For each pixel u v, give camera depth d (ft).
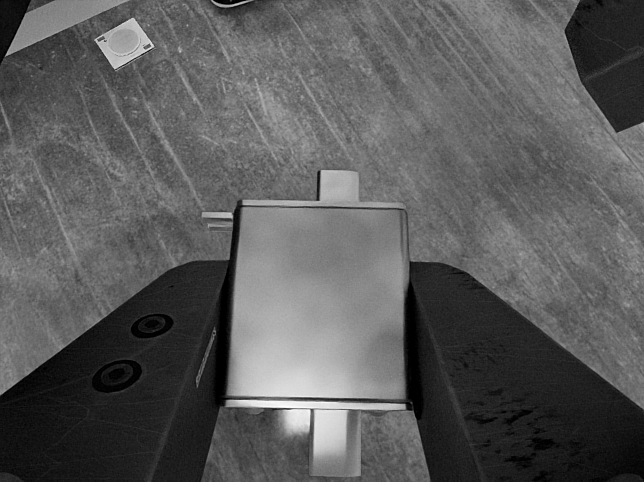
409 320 0.354
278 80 0.651
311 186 0.605
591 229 0.583
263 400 0.337
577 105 0.634
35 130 0.634
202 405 0.299
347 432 0.366
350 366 0.341
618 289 0.561
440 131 0.625
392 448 0.515
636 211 0.589
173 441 0.238
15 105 0.646
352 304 0.356
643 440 0.230
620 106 0.261
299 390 0.336
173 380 0.264
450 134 0.623
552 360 0.284
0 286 0.572
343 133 0.626
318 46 0.666
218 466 0.512
